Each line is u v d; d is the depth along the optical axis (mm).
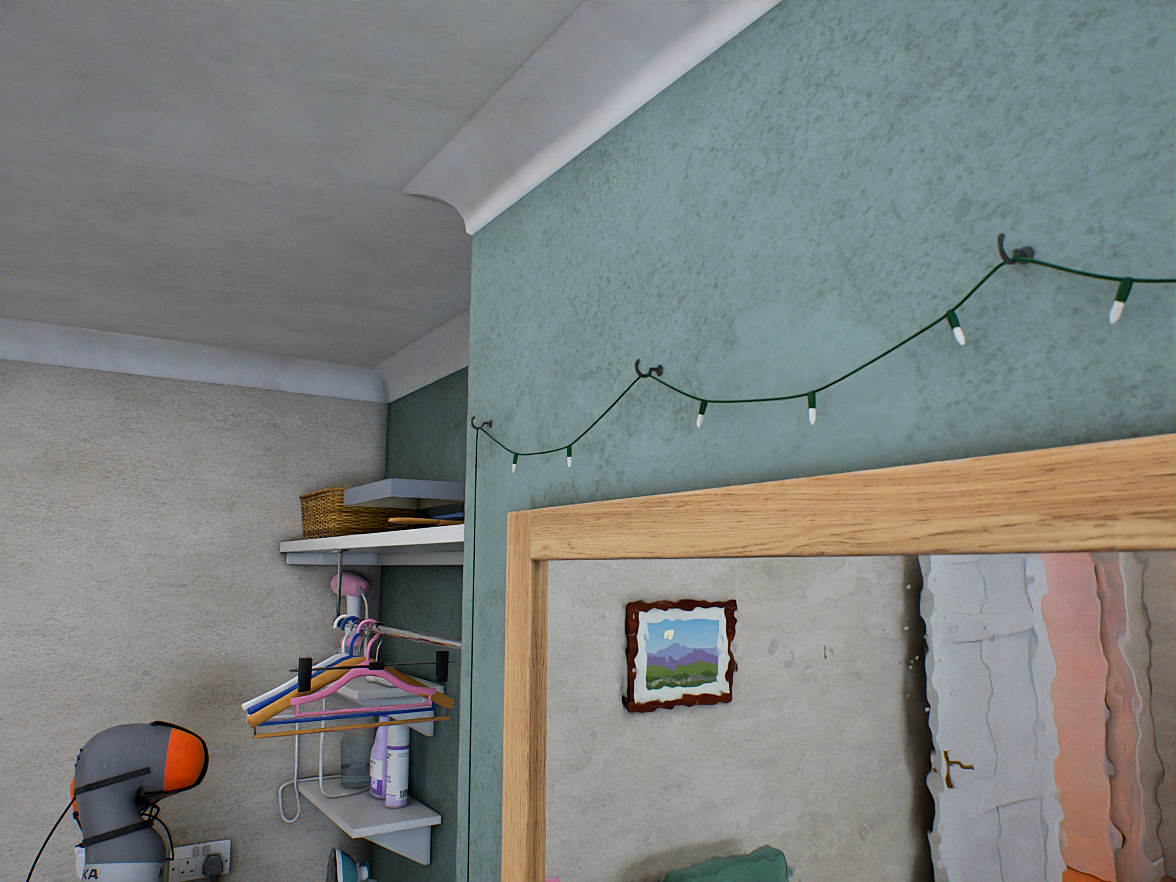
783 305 701
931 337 578
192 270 1653
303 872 2252
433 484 1811
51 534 2032
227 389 2307
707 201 798
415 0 861
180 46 935
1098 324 483
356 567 2444
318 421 2437
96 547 2082
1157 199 461
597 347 940
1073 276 498
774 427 698
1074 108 506
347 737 2366
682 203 831
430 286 1748
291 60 964
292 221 1418
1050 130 518
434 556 2101
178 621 2164
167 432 2208
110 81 1002
